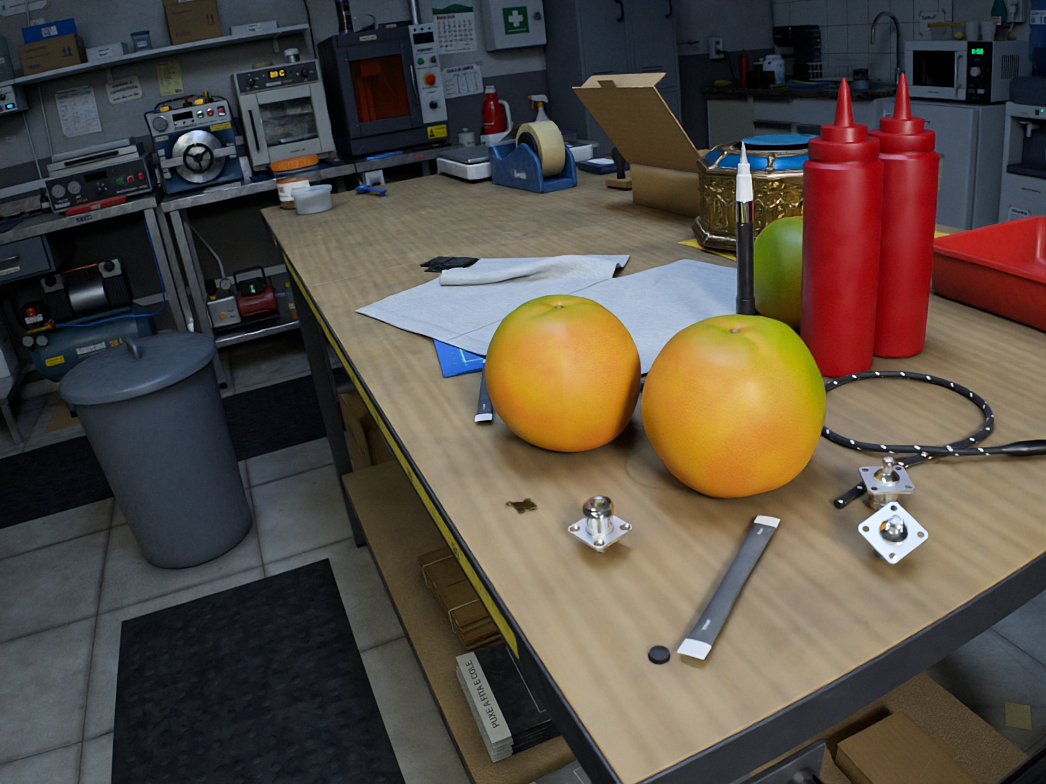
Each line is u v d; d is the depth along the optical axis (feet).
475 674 3.716
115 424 5.634
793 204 2.562
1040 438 1.371
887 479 1.213
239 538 6.619
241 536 6.645
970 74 8.946
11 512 7.577
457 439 1.682
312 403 9.320
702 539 1.245
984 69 8.723
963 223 9.362
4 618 5.872
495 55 11.966
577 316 1.450
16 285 10.305
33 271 8.590
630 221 3.464
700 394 1.213
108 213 8.720
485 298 2.563
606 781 0.875
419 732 4.486
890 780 2.814
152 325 10.102
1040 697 3.964
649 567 1.197
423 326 2.376
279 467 7.891
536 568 1.231
